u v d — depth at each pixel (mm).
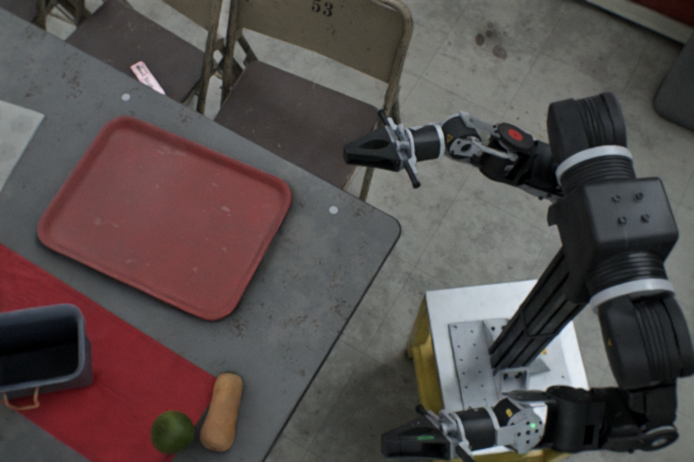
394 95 1798
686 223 2323
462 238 2293
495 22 2641
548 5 2676
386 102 1810
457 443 988
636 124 2471
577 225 995
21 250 1462
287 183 1530
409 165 1178
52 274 1442
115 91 1619
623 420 1060
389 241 1479
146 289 1409
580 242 991
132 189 1517
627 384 928
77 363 1366
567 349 1667
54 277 1439
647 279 938
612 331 922
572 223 1013
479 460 1877
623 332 917
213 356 1379
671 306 921
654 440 1077
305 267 1454
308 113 1928
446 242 2287
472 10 2662
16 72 1637
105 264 1447
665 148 2434
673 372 916
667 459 2028
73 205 1500
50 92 1616
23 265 1449
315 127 1911
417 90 2518
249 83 1965
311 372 1369
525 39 2611
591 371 2126
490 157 1242
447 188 2364
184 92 1951
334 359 2132
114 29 2033
